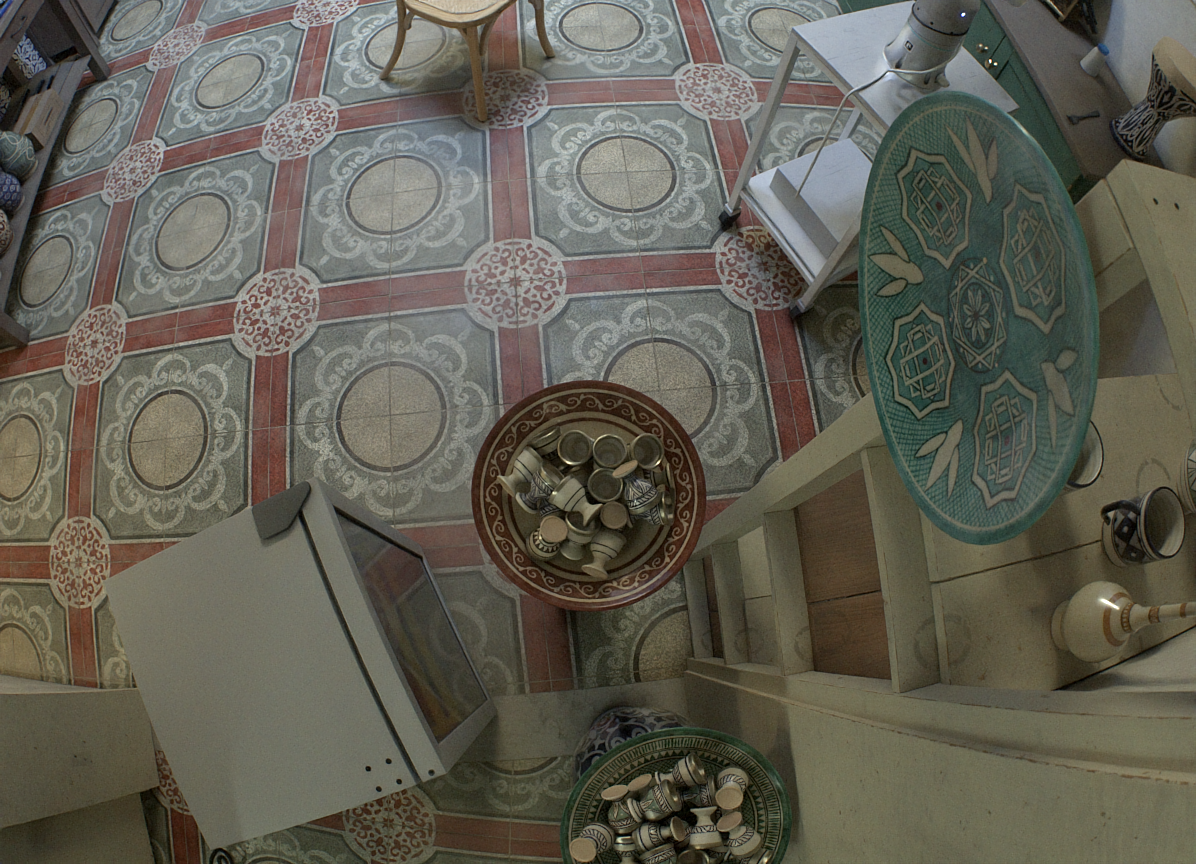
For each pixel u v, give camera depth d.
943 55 1.213
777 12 2.471
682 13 2.429
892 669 0.632
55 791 1.080
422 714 0.962
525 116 2.233
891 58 1.306
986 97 1.324
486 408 1.949
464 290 2.043
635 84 2.298
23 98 2.013
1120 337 1.703
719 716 1.372
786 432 1.974
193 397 1.913
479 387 1.965
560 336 2.017
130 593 0.942
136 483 1.830
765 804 0.872
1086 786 0.303
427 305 2.025
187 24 2.378
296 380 1.944
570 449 0.983
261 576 0.969
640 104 2.272
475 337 2.004
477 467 0.968
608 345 2.017
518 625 1.797
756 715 1.087
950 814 0.467
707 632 1.720
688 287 2.080
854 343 2.062
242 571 0.969
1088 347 0.278
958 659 0.602
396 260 2.062
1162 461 0.673
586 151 2.201
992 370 0.408
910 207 0.472
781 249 2.136
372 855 1.592
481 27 2.358
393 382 1.957
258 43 2.327
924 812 0.513
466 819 1.643
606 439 0.972
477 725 1.338
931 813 0.500
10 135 1.704
